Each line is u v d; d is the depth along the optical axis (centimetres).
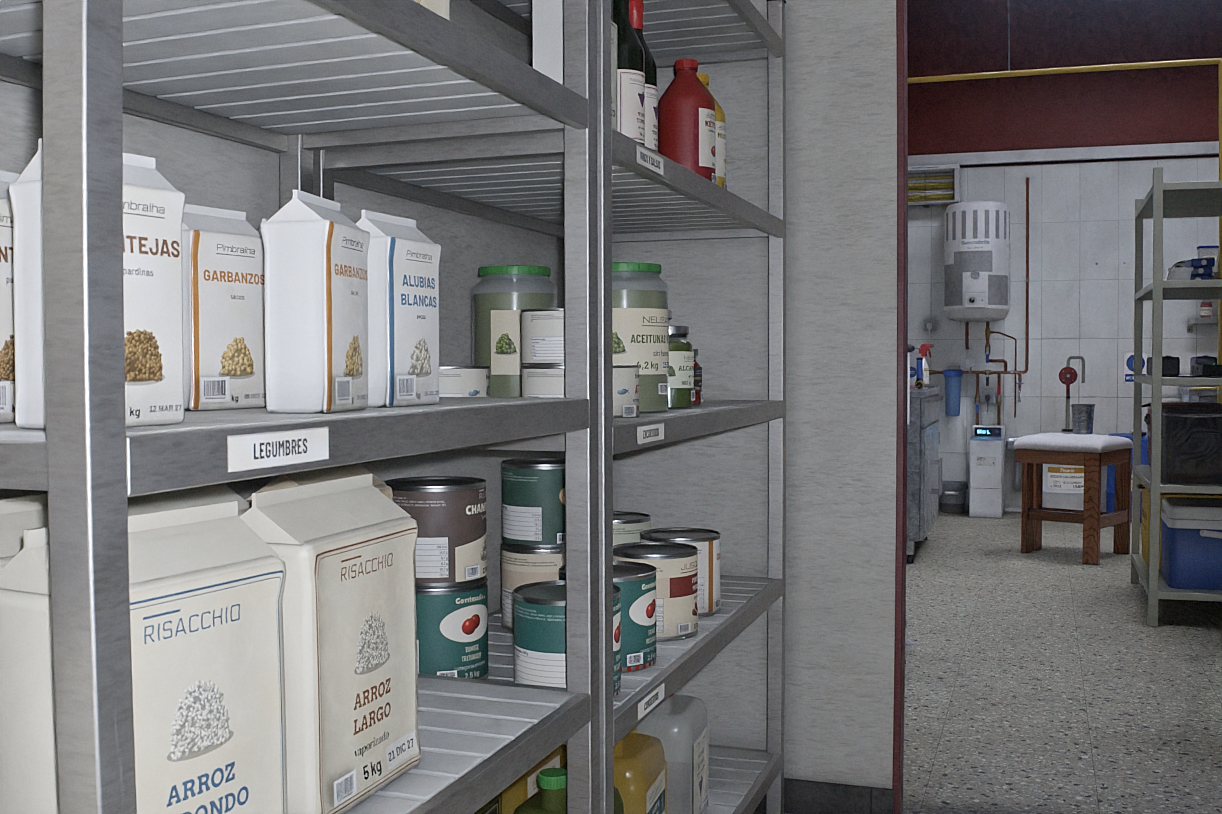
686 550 216.2
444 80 135.2
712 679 283.7
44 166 73.1
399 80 134.9
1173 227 796.7
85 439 72.8
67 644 73.8
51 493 73.8
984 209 795.1
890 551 268.9
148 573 88.3
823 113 270.4
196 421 93.0
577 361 154.5
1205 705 359.3
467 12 231.9
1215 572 468.0
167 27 112.0
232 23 111.2
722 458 281.1
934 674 401.1
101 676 73.7
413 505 177.8
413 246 124.1
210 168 160.4
